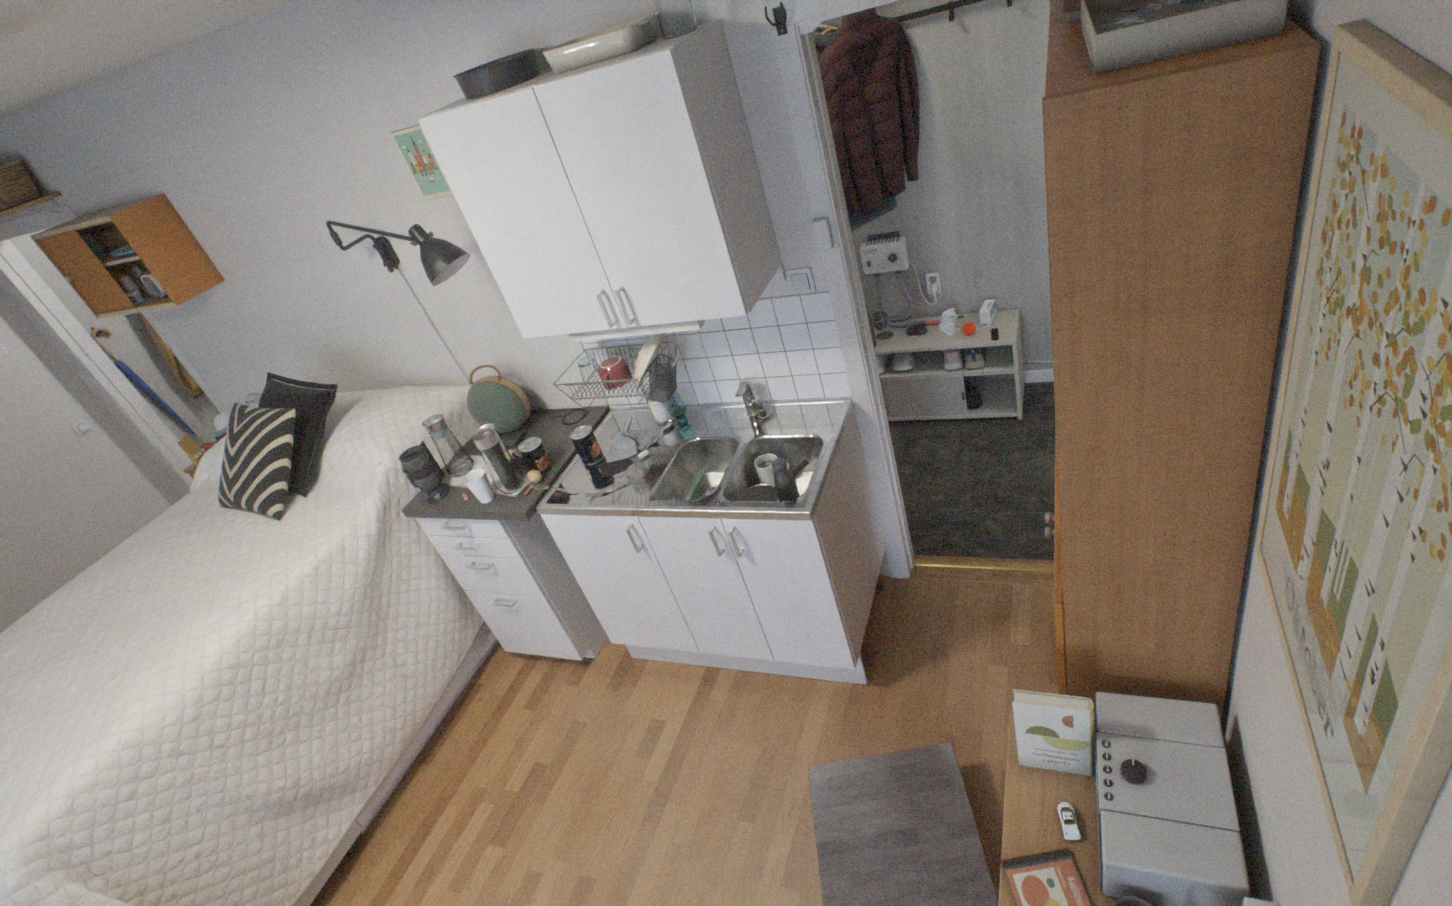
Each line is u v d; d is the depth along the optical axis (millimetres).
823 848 2108
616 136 1901
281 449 2762
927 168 3425
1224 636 1360
